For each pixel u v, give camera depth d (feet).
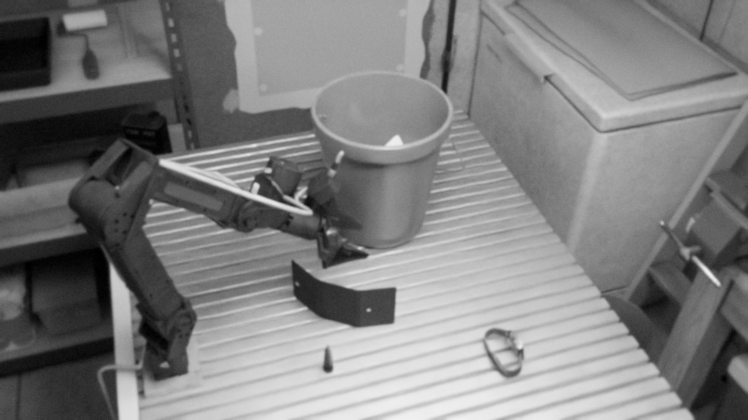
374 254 4.690
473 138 5.701
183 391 3.870
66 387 7.101
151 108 7.436
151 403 3.814
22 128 7.145
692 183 6.805
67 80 5.554
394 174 4.226
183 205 3.343
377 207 4.425
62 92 5.429
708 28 7.157
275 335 4.170
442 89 8.281
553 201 6.986
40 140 7.284
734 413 5.228
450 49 7.943
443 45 8.043
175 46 5.450
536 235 4.879
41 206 6.420
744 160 7.024
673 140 6.334
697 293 4.980
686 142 6.404
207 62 7.303
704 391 7.188
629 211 6.782
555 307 4.393
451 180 5.316
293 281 4.307
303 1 7.195
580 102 6.182
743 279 4.362
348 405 3.834
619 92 6.128
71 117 7.230
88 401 6.984
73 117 7.236
